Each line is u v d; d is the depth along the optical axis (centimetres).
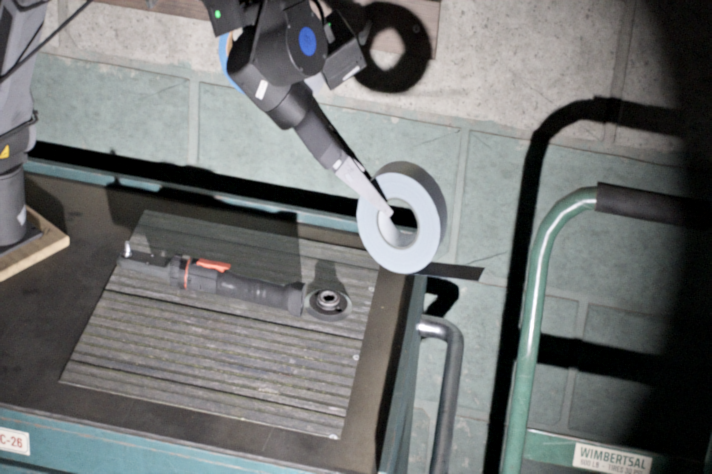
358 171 141.2
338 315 171.7
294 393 159.5
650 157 183.8
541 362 199.9
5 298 169.3
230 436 152.8
